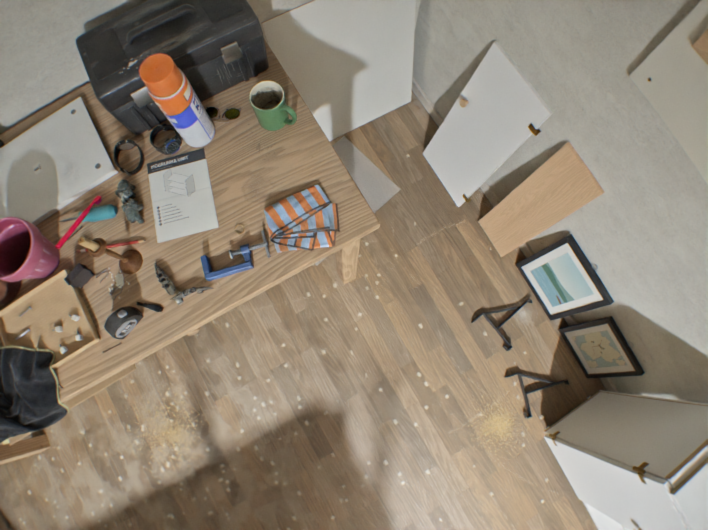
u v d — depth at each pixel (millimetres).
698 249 886
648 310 1155
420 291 1654
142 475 1491
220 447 1520
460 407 1559
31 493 1461
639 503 966
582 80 971
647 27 731
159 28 821
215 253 900
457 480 1501
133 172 926
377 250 1688
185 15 828
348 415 1551
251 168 944
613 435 1154
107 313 870
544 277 1551
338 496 1487
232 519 1463
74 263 893
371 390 1571
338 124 1726
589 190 1131
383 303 1643
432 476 1504
